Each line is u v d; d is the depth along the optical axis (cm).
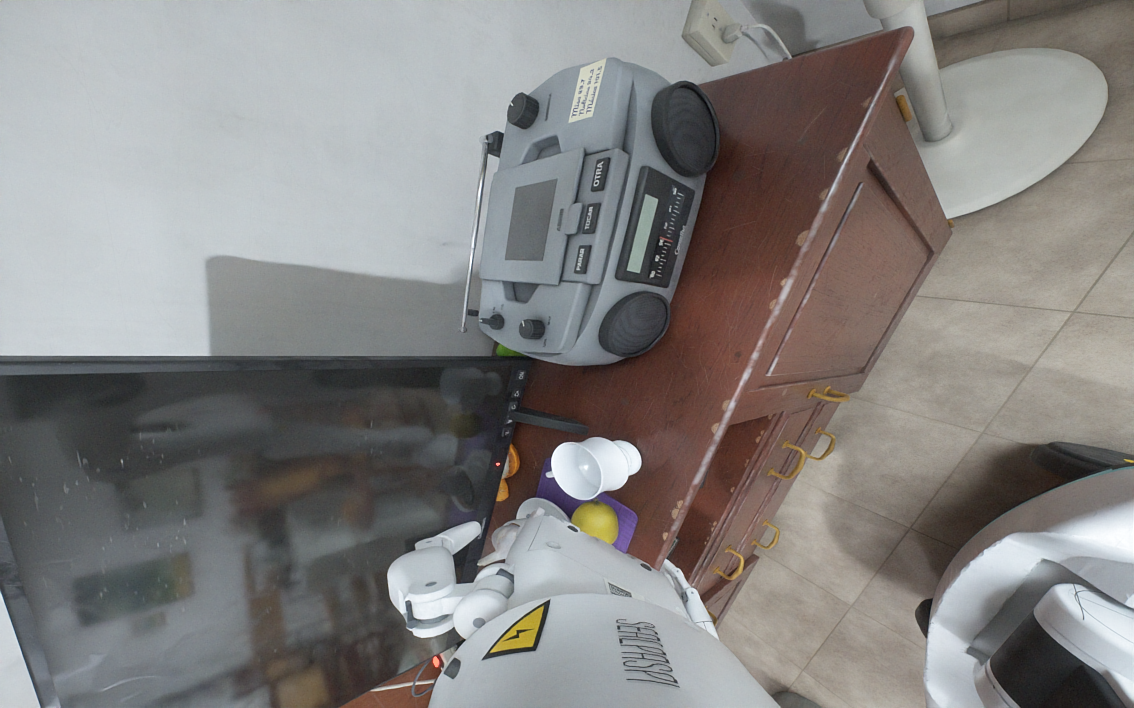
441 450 48.3
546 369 57.5
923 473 79.8
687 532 70.5
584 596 9.2
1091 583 43.3
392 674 62.5
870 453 86.2
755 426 60.5
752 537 86.2
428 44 48.1
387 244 55.2
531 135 36.8
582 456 46.8
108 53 34.5
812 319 44.6
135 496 31.1
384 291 57.8
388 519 48.0
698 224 38.4
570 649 7.0
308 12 40.8
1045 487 68.0
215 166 41.6
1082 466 54.4
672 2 65.8
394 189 52.8
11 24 31.2
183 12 36.0
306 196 47.4
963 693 51.3
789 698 99.4
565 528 17.7
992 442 72.4
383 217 53.4
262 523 38.4
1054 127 63.3
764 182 33.7
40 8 31.7
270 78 41.2
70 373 25.9
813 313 43.9
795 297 38.2
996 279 71.0
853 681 90.8
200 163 40.8
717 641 8.8
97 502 29.8
